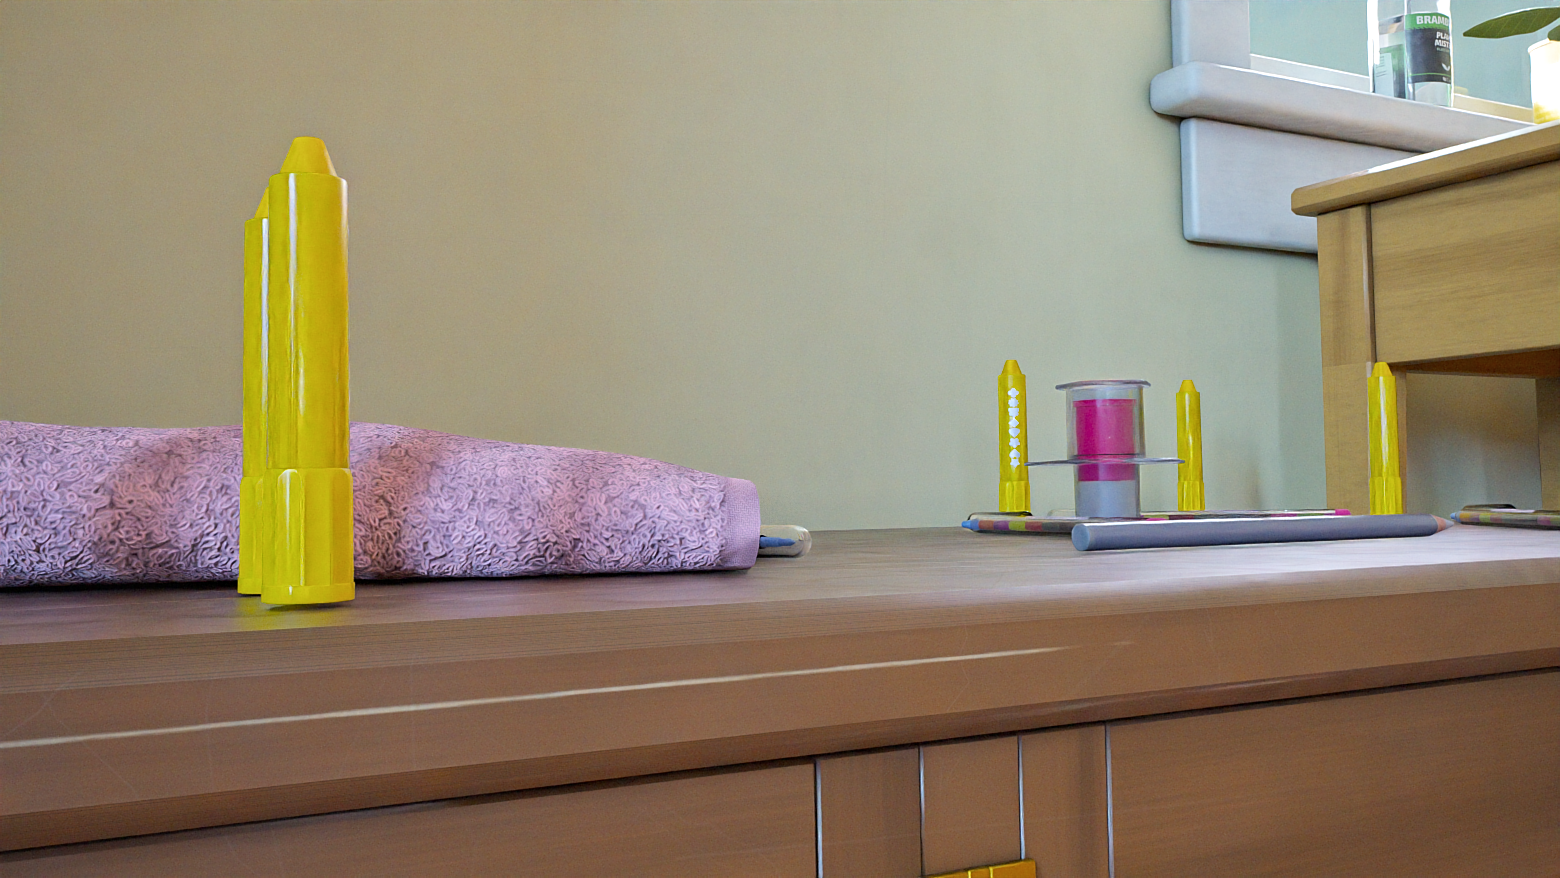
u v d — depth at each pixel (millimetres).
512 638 213
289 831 204
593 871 227
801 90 802
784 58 798
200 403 638
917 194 838
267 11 661
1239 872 296
